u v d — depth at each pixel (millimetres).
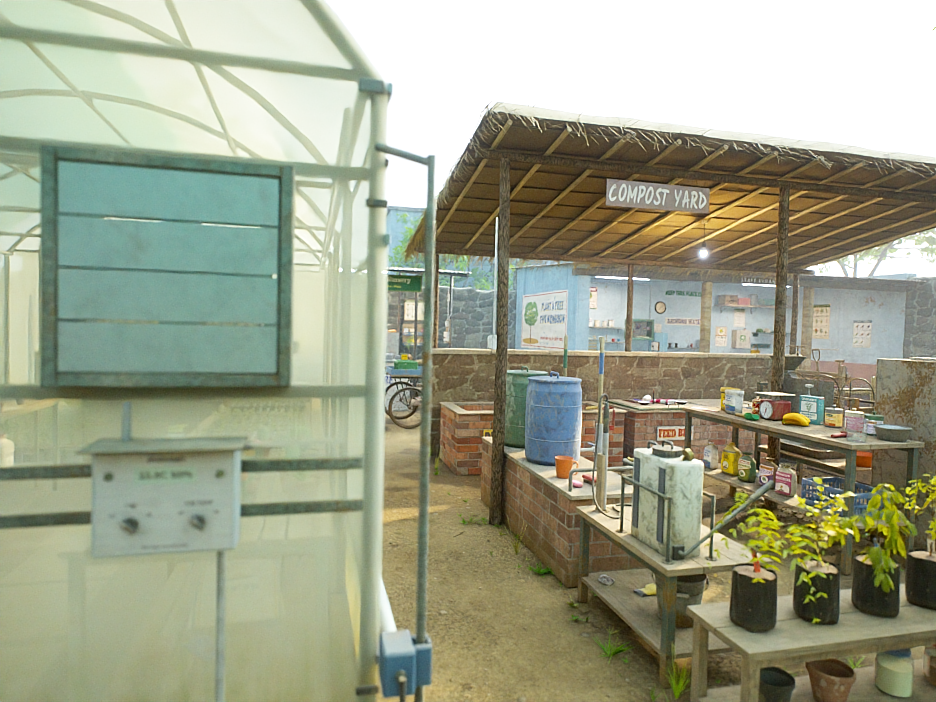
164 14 1412
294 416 1522
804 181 5119
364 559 1580
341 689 1580
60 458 1394
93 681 1429
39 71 1354
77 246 1331
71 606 1409
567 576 3367
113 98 1392
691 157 4629
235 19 1451
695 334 13890
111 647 1435
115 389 1419
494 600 3203
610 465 6279
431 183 1466
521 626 2930
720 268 7619
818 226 6296
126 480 1331
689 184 5159
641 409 6325
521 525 4092
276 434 1512
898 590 2198
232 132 1458
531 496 3918
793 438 4072
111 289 1351
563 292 10411
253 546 1507
